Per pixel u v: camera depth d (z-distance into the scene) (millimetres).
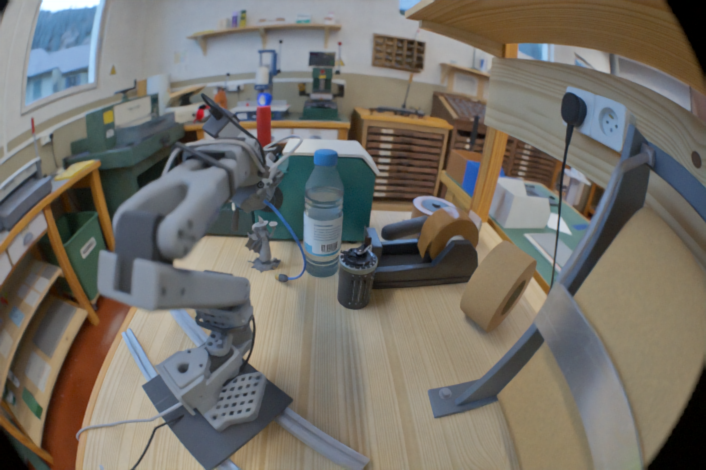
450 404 260
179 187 169
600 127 212
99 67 1434
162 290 116
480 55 2283
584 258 155
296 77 2404
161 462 156
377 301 432
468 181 883
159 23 1898
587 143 277
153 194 152
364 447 224
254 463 193
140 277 108
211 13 1965
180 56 2150
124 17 1431
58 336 787
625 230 104
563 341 122
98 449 118
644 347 52
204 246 528
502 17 294
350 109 2587
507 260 325
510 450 186
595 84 225
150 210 152
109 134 1233
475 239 452
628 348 66
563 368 114
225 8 1961
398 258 509
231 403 222
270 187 339
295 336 361
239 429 210
